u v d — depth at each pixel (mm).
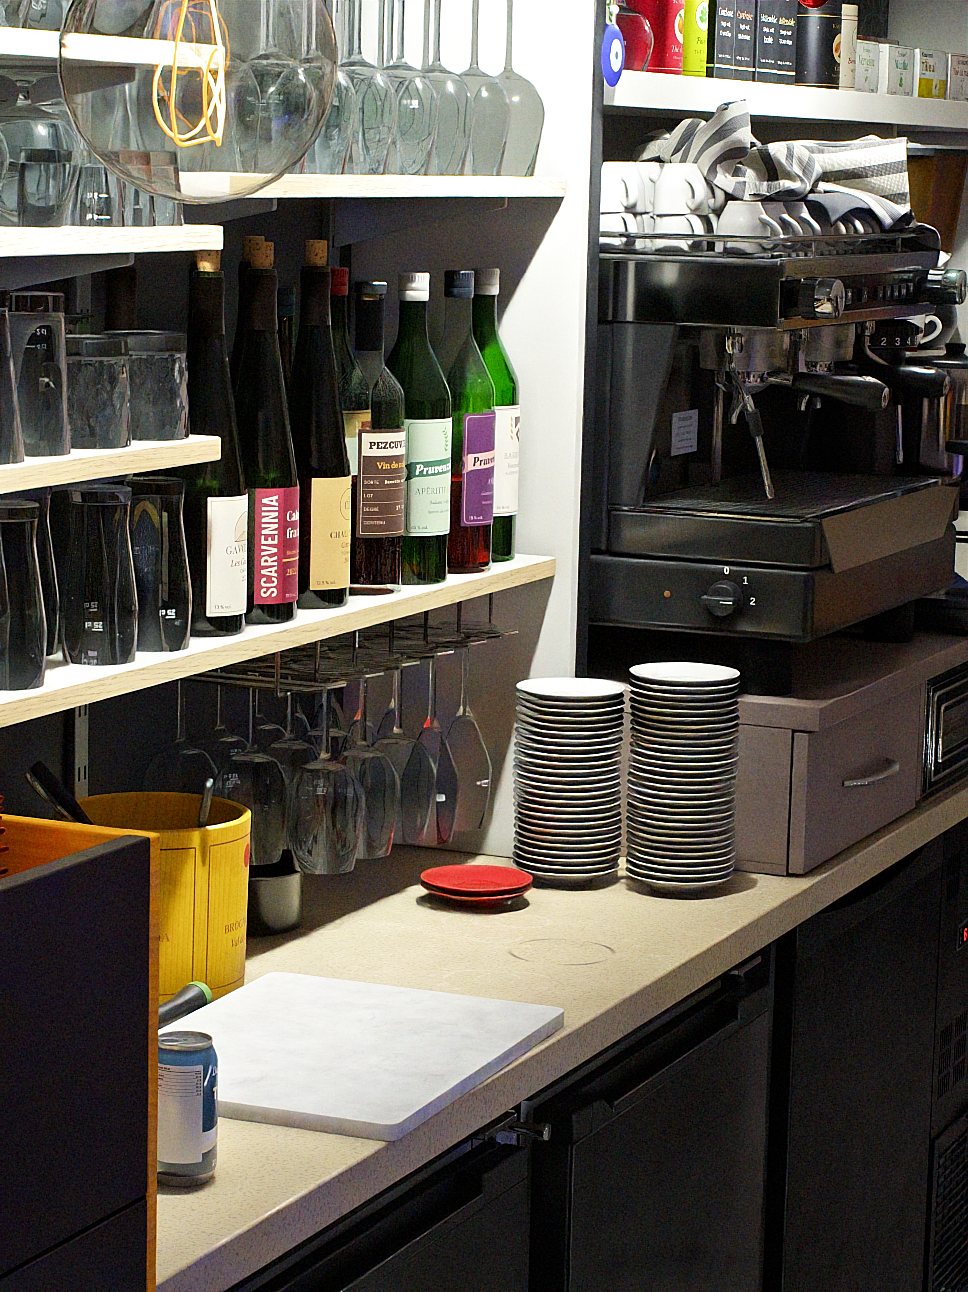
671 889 3459
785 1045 3602
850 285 3706
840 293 3504
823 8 4343
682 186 3554
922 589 3915
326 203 3533
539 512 3555
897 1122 4015
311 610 3091
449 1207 2823
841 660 3860
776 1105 3616
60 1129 1363
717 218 3617
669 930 3304
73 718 3130
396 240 3584
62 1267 1375
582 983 3083
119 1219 1416
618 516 3605
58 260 2778
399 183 3113
